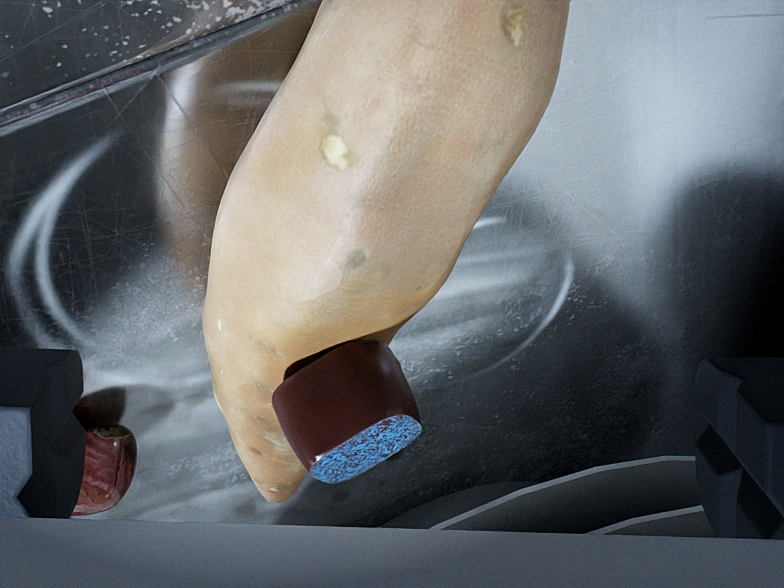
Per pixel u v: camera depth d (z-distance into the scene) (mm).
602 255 301
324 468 201
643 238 304
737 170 302
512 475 349
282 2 217
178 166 230
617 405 349
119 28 206
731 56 275
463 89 180
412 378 301
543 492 278
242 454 246
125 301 246
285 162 193
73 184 223
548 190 278
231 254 207
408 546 53
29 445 90
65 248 231
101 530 55
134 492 285
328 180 187
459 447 329
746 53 276
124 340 253
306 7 220
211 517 303
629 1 251
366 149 183
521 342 310
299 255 193
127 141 222
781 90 290
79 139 217
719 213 311
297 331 201
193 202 237
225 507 303
